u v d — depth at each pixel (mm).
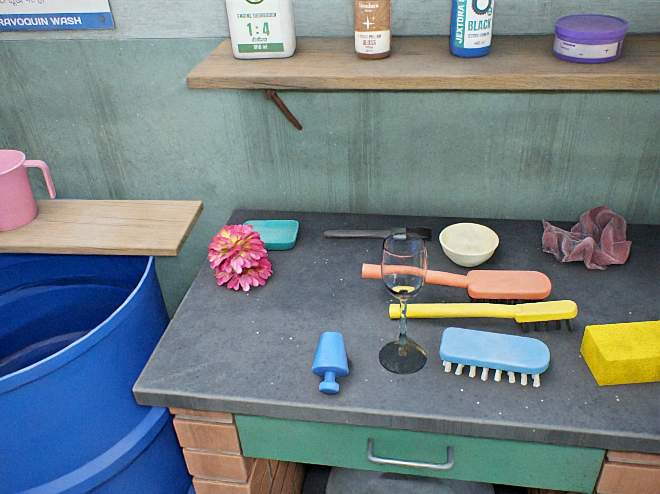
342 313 995
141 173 1292
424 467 878
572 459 873
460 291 1025
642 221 1165
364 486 1506
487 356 838
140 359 1059
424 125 1126
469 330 883
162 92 1175
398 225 1206
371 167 1194
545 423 791
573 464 879
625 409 803
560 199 1167
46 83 1205
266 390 866
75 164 1307
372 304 1010
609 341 838
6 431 915
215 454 1018
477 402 827
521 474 911
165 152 1252
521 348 847
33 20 1128
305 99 1135
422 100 1099
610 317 951
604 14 969
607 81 830
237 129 1194
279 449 975
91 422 997
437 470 939
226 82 922
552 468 892
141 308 1046
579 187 1146
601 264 1046
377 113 1127
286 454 979
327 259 1124
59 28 1129
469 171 1164
